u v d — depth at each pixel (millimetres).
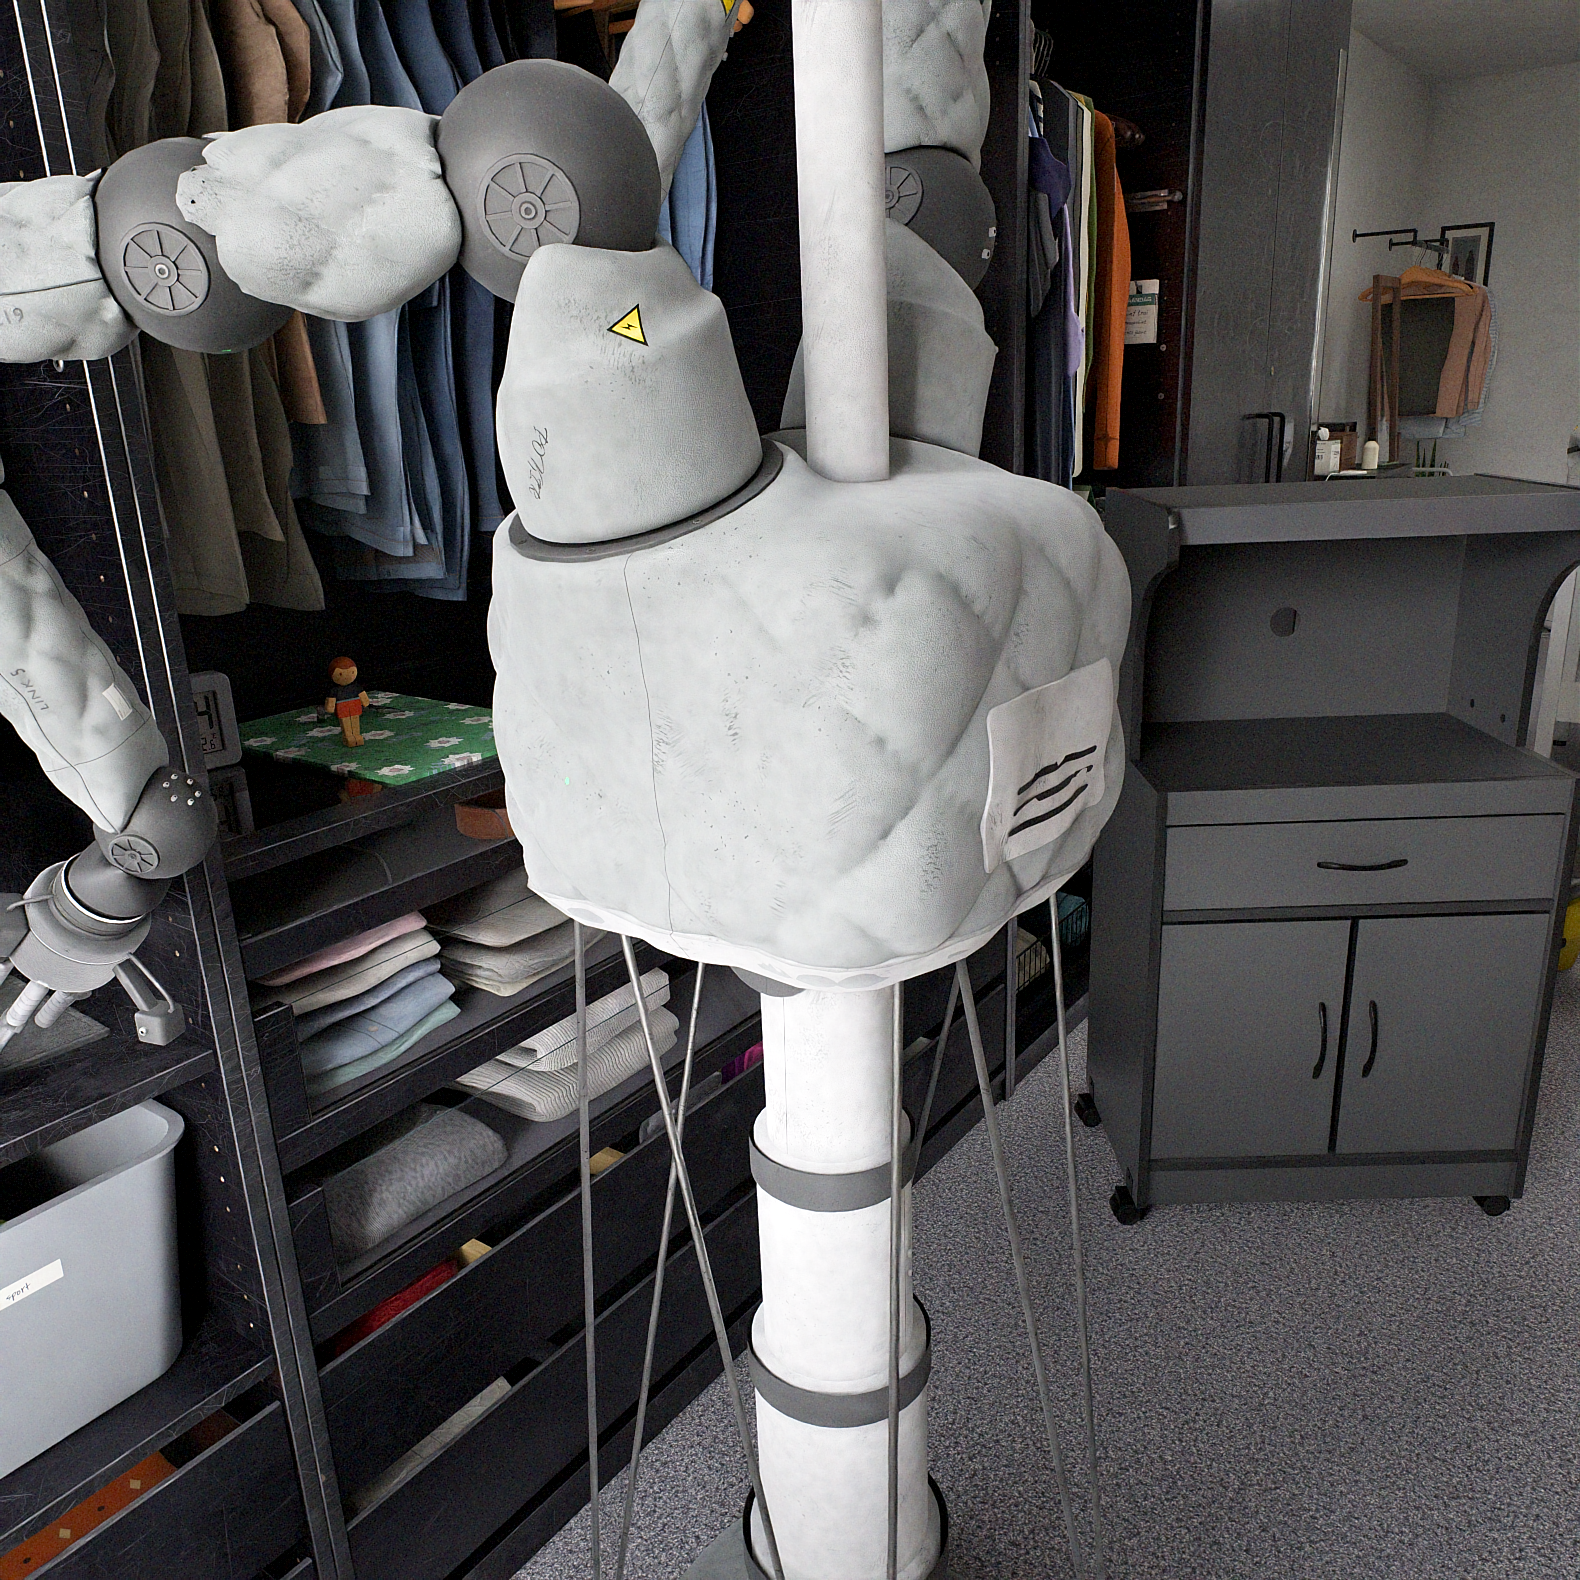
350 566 1593
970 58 910
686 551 683
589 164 618
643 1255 1651
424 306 1440
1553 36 5528
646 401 662
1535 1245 2043
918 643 661
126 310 668
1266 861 1910
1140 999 2012
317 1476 1272
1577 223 6205
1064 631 764
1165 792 1872
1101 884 2265
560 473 683
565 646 728
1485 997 1972
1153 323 2652
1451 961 1955
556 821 800
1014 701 727
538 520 713
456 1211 1391
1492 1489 1608
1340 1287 1969
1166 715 2243
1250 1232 2102
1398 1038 1995
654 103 1007
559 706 761
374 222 630
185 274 644
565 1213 1517
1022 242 2056
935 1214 2180
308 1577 1286
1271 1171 2076
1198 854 1909
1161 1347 1864
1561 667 4013
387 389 1403
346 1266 1335
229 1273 1225
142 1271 1146
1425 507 1772
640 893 782
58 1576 1071
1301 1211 2148
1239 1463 1662
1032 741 749
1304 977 1966
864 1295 959
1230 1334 1883
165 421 1265
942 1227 2146
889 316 872
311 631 1770
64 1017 1179
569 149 613
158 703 1026
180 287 646
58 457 1003
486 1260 1423
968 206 893
